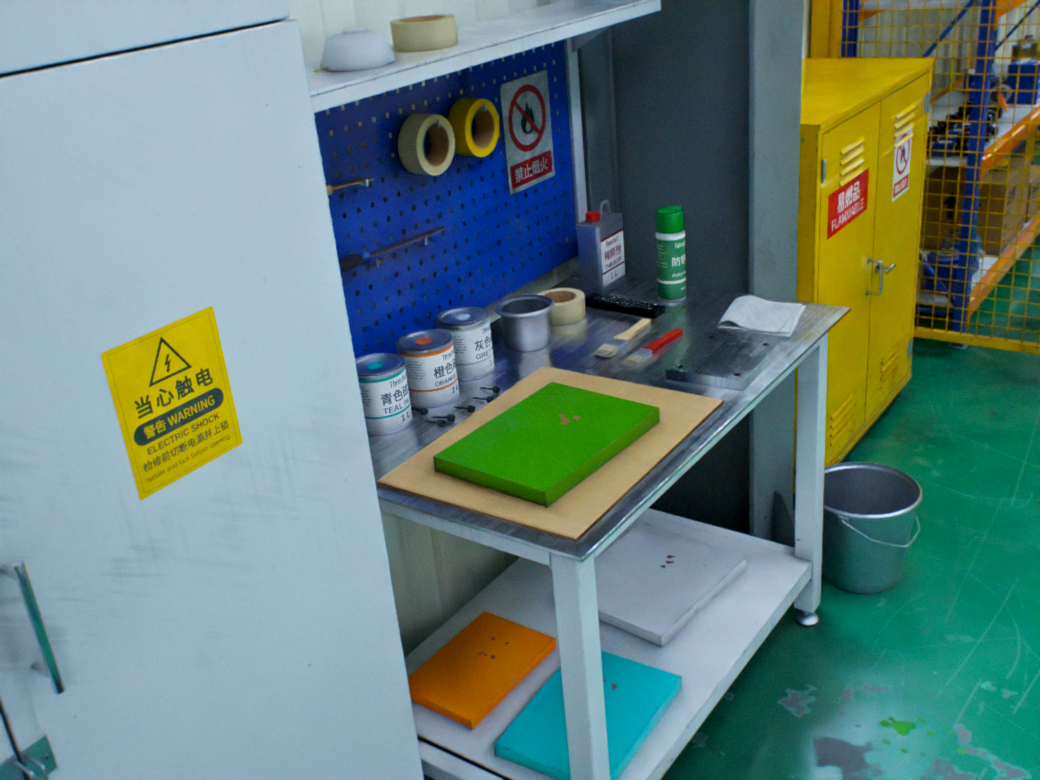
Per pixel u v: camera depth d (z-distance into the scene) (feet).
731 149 8.520
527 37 6.582
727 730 7.917
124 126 3.927
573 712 5.956
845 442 10.901
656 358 7.362
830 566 9.261
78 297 3.898
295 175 4.619
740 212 8.686
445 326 7.171
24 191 3.669
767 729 7.891
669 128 8.761
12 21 3.540
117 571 4.243
